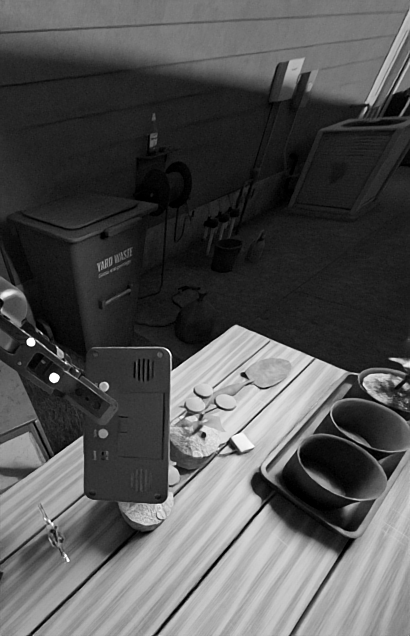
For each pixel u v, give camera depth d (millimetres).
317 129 3549
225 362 728
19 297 221
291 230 3328
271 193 3713
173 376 715
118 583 427
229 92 2381
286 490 459
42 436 946
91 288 1516
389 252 2700
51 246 1436
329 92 3260
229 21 2027
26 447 1346
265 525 458
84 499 522
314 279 2525
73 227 1291
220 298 2491
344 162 3132
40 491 544
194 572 425
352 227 3187
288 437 524
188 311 1963
